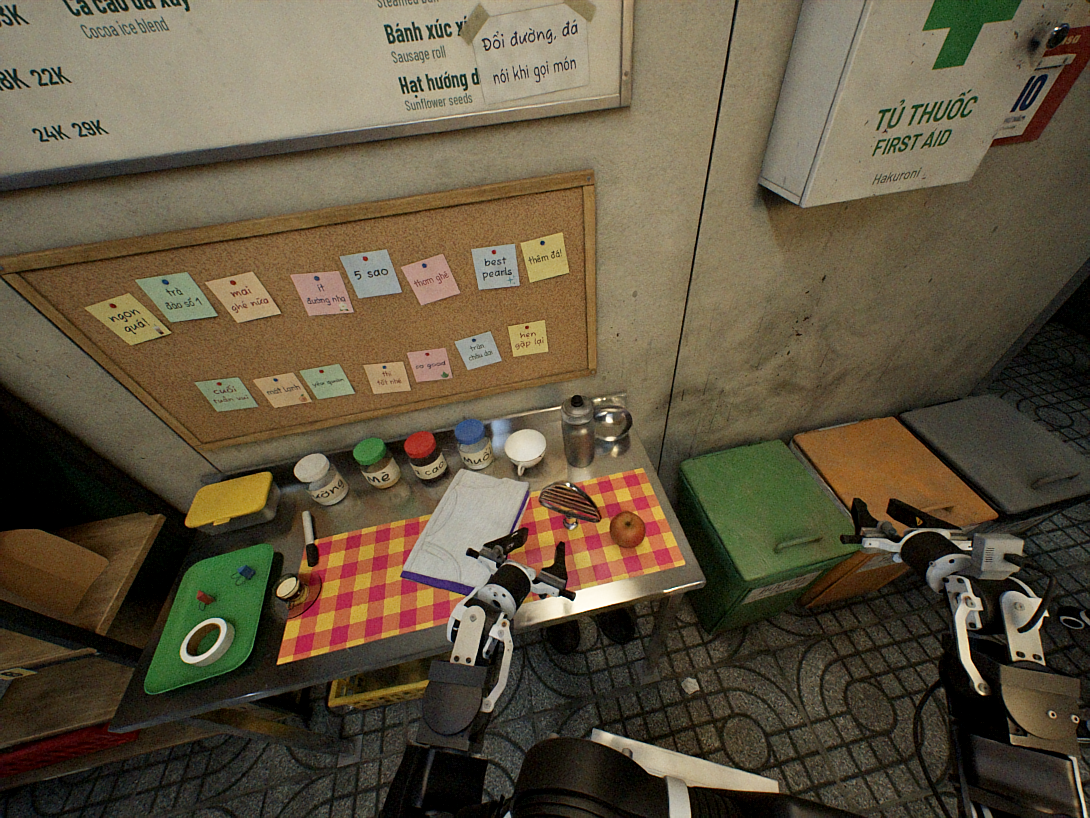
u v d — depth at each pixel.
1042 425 1.909
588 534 0.830
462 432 0.911
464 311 0.788
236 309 0.695
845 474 1.134
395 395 0.893
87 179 0.541
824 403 1.269
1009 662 0.400
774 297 0.937
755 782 0.799
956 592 0.454
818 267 0.904
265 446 0.932
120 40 0.466
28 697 1.028
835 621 1.407
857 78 0.538
